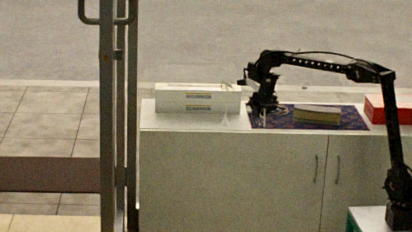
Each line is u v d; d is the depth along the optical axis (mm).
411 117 3222
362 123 3231
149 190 3171
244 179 3170
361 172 3180
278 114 3291
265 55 3029
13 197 3872
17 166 4192
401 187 2783
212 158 3135
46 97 5202
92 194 3939
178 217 3215
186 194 3182
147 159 3126
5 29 7273
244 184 3178
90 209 3793
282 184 3184
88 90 5356
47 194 3918
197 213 3212
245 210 3216
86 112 4976
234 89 3258
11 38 6999
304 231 3259
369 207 2986
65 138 4580
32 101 5124
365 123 3232
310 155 3147
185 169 3146
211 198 3192
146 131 3087
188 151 3122
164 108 3255
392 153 2809
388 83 2756
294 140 3123
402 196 2789
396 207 2825
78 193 3943
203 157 3132
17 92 5272
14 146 4446
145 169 3140
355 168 3174
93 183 4042
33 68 6227
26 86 5389
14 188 3951
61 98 5194
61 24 7488
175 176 3155
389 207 2844
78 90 5349
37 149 4420
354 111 3358
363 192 3210
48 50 6690
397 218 2803
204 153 3127
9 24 7441
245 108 3345
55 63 6363
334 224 3253
